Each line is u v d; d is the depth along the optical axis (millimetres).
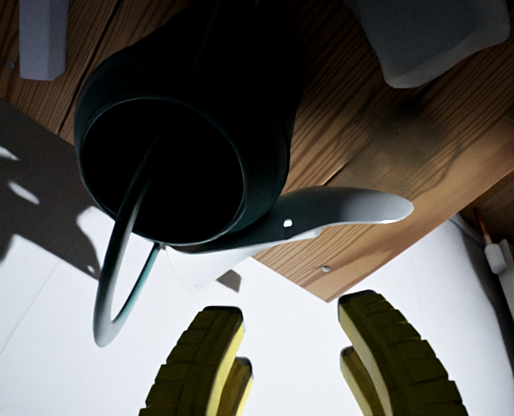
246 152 179
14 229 337
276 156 185
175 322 384
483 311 860
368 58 263
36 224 355
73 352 305
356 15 234
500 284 1058
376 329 153
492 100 264
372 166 314
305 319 495
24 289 311
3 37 287
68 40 284
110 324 180
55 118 330
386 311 162
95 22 273
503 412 645
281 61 223
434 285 777
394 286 676
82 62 295
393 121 288
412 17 181
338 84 278
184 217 249
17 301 301
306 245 376
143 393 320
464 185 311
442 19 177
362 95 280
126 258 396
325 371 459
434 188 317
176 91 166
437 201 324
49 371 284
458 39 182
